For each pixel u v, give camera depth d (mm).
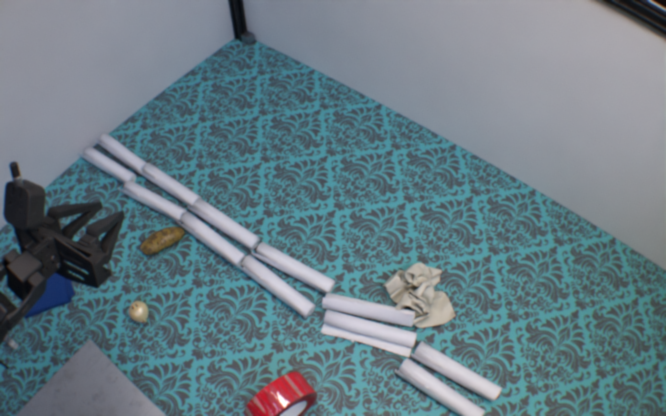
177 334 1066
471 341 1046
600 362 1004
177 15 1358
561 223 1197
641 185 1023
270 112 1408
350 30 1299
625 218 1110
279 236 1194
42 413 947
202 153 1334
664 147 924
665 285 1093
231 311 1094
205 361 1033
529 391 981
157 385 1004
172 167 1311
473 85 1166
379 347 1035
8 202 541
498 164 1280
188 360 1034
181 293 1118
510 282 1117
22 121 1126
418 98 1310
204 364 1030
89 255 601
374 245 1176
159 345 1052
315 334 1064
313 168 1299
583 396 966
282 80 1477
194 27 1433
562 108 1044
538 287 1107
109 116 1352
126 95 1364
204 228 1176
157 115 1415
